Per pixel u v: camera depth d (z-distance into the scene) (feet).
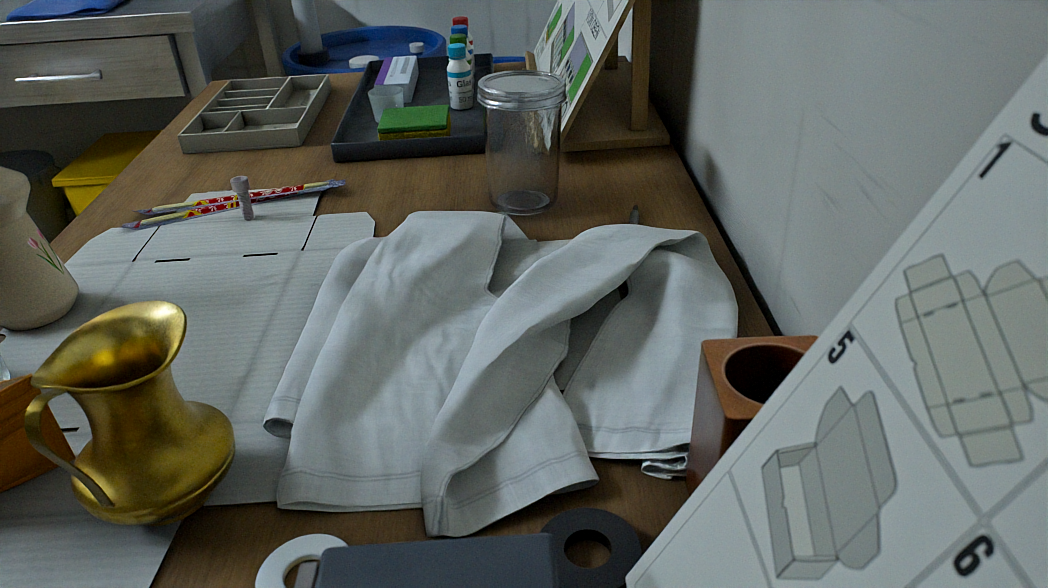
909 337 0.907
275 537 1.526
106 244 2.608
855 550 0.871
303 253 2.484
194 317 2.197
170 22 5.000
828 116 1.660
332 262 2.424
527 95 2.377
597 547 1.466
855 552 0.870
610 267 2.079
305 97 3.831
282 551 1.475
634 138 3.087
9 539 1.544
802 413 1.039
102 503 1.427
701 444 1.413
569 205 2.697
